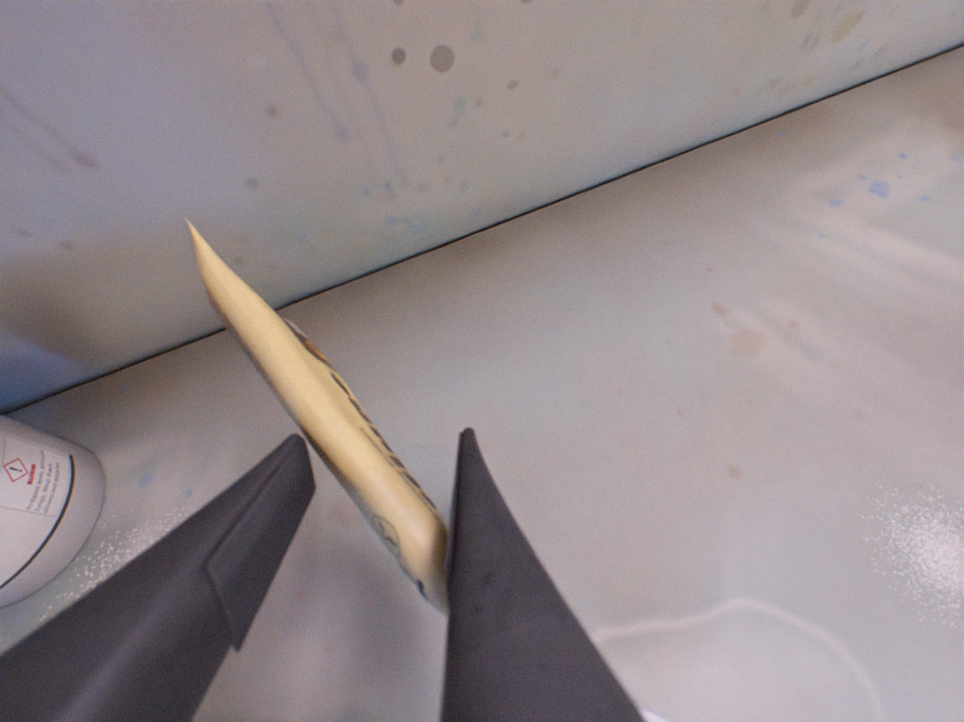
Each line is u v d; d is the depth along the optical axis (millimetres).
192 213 329
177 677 78
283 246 379
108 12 230
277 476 114
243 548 98
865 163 409
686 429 315
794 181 410
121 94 259
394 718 258
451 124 346
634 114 400
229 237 354
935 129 418
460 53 307
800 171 415
